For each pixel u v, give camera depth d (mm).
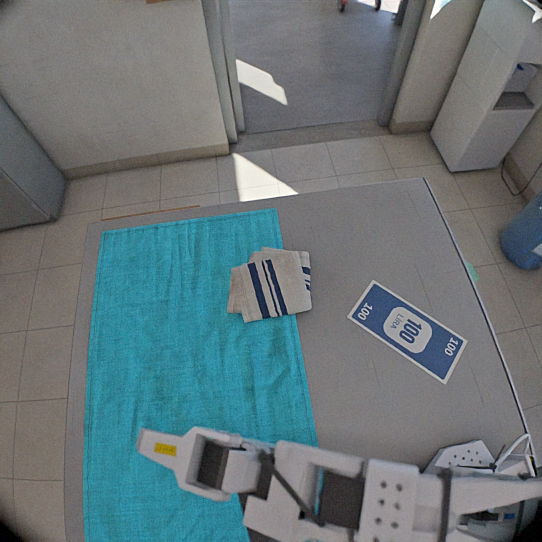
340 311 456
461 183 1734
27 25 1093
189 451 226
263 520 193
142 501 356
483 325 436
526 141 1576
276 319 454
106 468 373
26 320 1475
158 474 370
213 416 399
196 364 430
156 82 1439
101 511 350
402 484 169
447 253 490
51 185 1702
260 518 195
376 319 448
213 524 343
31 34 1130
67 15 1105
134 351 442
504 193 1693
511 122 1448
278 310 442
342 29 2531
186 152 1842
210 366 428
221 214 543
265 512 195
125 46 1267
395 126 1869
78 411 407
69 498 357
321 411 398
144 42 1267
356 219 526
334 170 1811
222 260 501
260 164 1857
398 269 482
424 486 168
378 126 1963
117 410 406
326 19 2621
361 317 450
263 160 1870
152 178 1847
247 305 447
